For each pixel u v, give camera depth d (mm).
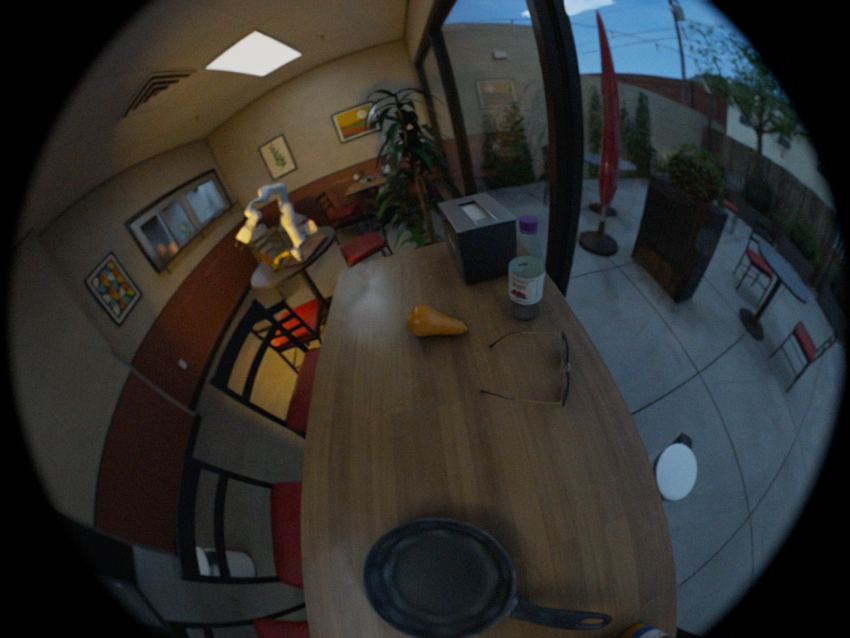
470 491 292
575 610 99
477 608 154
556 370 389
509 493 276
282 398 1762
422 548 240
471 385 414
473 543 231
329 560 234
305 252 1787
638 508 186
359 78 2222
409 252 765
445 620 145
